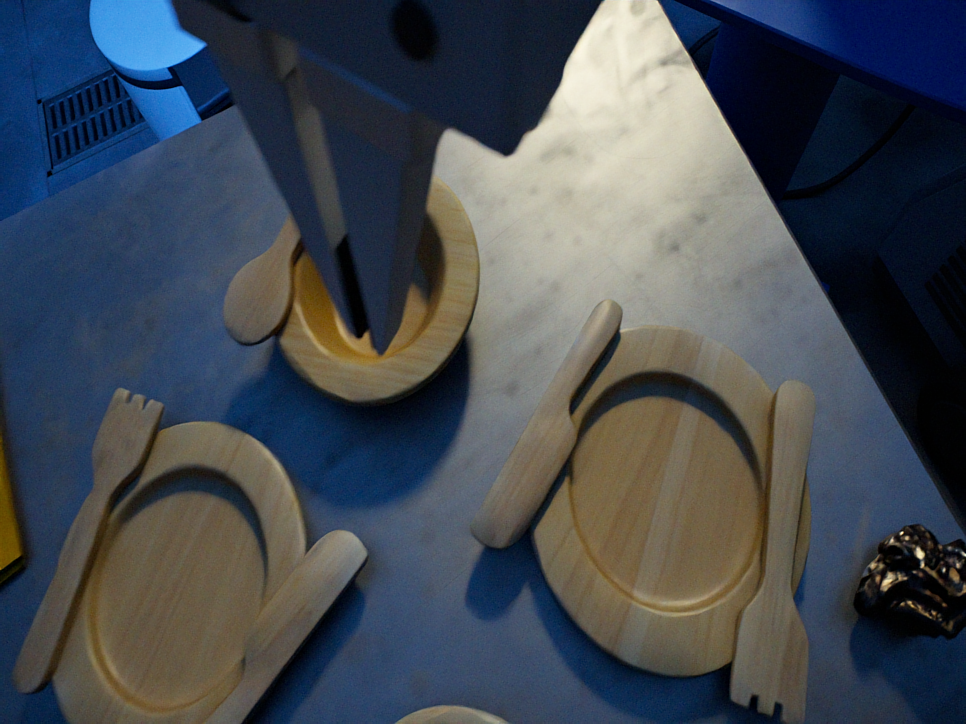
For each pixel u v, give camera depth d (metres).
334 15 0.092
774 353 0.337
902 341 1.233
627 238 0.366
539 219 0.376
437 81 0.089
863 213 1.321
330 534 0.316
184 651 0.319
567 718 0.295
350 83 0.109
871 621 0.294
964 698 0.282
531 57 0.083
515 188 0.384
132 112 1.771
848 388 0.327
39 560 0.345
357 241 0.149
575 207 0.376
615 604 0.296
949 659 0.287
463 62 0.084
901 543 0.286
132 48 1.071
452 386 0.350
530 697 0.300
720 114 0.384
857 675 0.288
